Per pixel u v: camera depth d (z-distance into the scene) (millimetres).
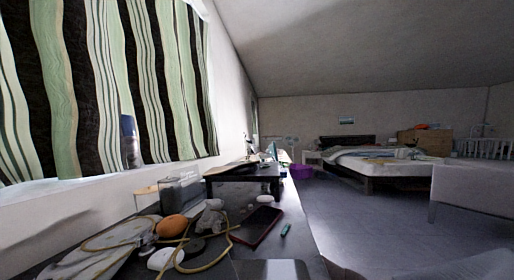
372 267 817
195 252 247
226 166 588
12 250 235
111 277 206
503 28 1466
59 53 314
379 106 3480
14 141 302
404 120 3478
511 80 2939
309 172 2671
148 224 323
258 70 2225
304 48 1708
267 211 383
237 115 1677
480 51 1868
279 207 418
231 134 1423
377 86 3085
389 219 1281
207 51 1042
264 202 453
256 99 3509
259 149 3743
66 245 295
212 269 206
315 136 3687
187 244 265
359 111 3530
